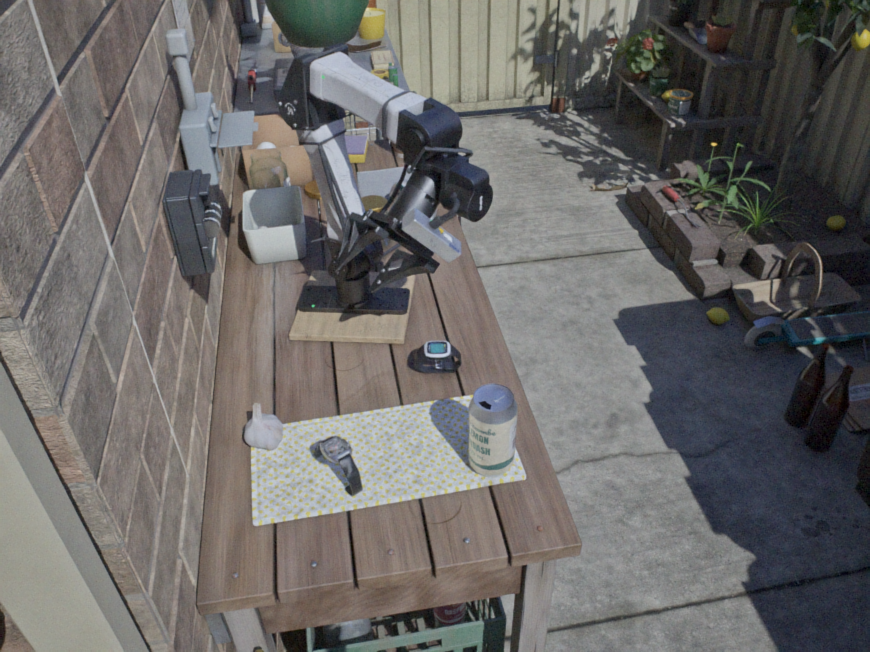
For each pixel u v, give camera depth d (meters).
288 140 1.903
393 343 1.303
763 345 2.443
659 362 2.430
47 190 0.600
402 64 3.772
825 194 3.025
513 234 3.071
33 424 0.575
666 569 1.822
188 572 0.914
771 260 2.601
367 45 2.296
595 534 1.909
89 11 0.774
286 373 1.246
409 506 1.025
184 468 0.956
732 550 1.859
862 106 2.873
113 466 0.679
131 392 0.765
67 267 0.627
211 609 0.921
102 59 0.801
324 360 1.271
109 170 0.783
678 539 1.890
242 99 2.027
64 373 0.592
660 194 2.988
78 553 0.608
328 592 0.941
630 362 2.433
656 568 1.825
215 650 0.992
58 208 0.620
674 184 3.122
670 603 1.748
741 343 2.497
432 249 1.011
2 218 0.509
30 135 0.585
